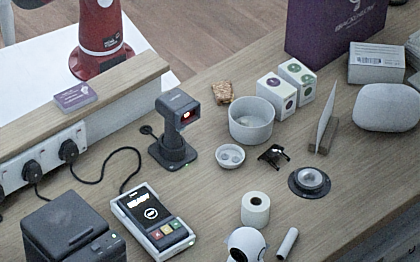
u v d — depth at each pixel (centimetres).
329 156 233.5
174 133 230.3
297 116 243.8
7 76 308.4
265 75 244.2
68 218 207.1
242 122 239.8
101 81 235.3
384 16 263.2
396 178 227.3
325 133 235.4
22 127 225.5
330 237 216.0
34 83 305.3
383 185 226.0
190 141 239.8
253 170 231.7
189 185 229.4
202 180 230.3
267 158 230.9
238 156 234.7
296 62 247.0
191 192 227.8
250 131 233.9
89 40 298.0
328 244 214.7
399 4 272.4
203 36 412.9
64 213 208.2
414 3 273.3
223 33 413.5
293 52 259.1
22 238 220.9
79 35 301.0
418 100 231.6
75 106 228.0
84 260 199.2
